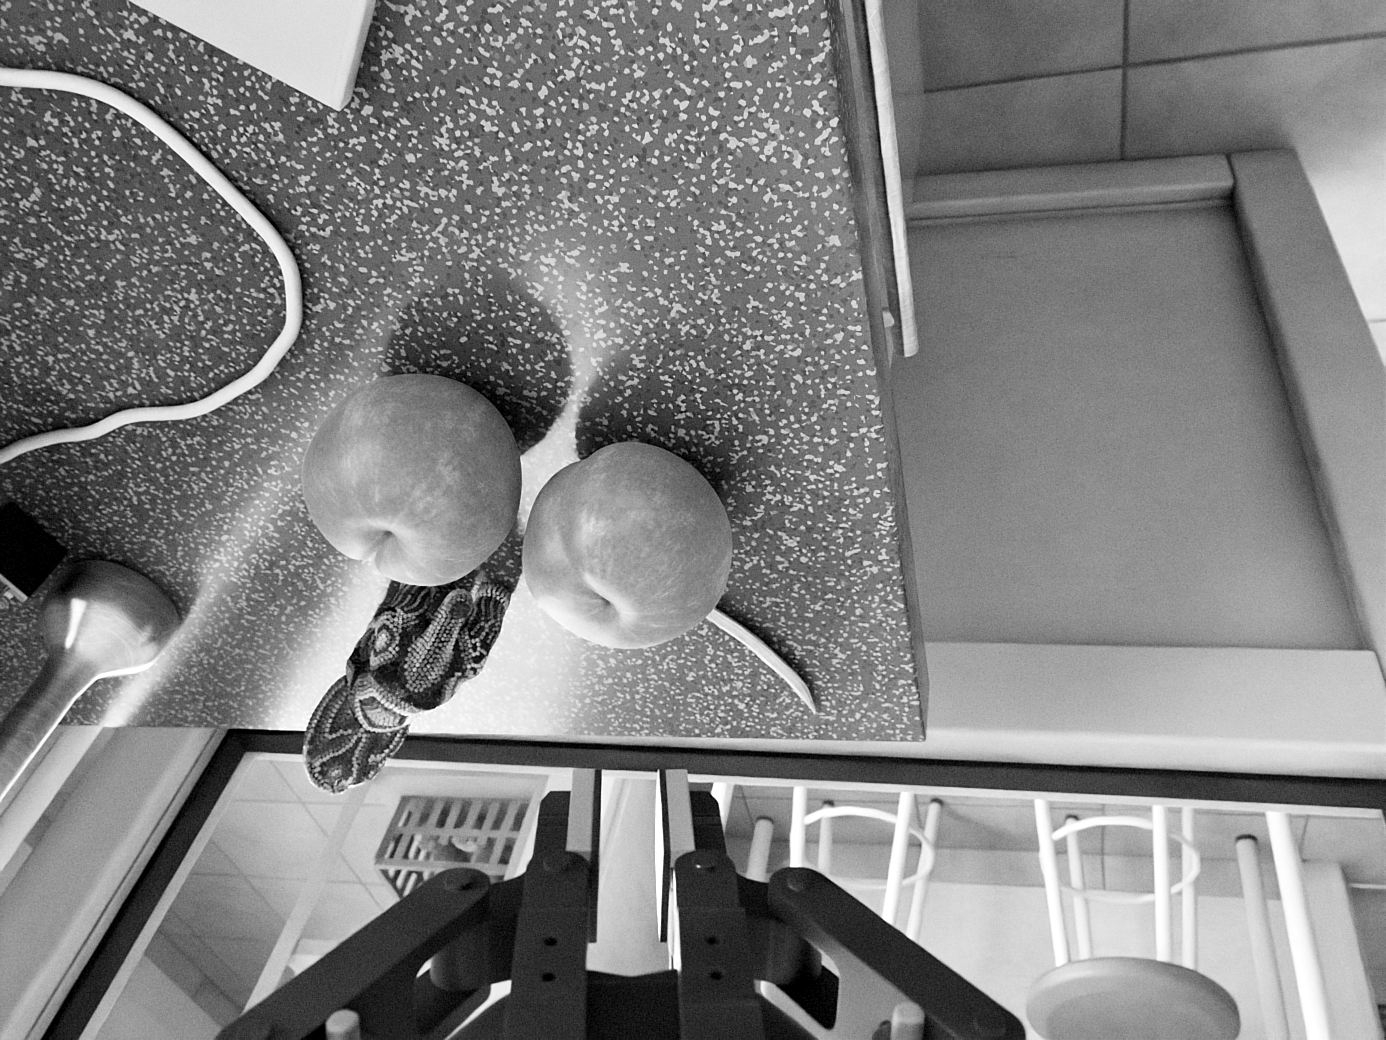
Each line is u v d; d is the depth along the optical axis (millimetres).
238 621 618
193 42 394
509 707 628
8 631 665
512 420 486
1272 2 1134
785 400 453
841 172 384
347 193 424
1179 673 737
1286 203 1133
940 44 1217
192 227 447
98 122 422
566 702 616
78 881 762
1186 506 883
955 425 1004
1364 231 1272
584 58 373
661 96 377
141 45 398
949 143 1288
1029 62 1214
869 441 459
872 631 535
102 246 461
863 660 550
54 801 2784
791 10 351
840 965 207
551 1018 173
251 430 517
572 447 490
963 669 769
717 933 199
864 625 533
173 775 825
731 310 429
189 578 600
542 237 422
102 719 714
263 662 641
